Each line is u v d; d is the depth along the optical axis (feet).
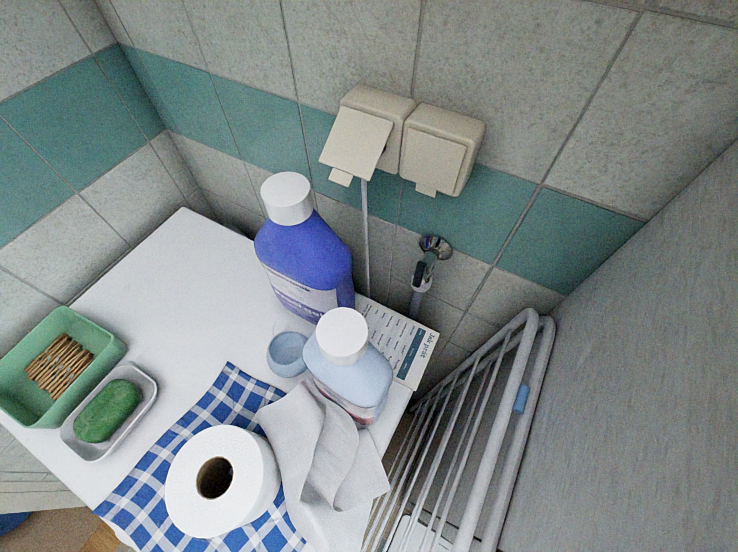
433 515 1.576
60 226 1.764
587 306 1.151
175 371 1.717
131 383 1.583
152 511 1.393
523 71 0.874
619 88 0.798
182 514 1.135
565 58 0.808
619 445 0.673
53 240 1.762
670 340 0.669
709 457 0.476
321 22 1.048
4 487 2.074
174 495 1.164
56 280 1.858
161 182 2.185
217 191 2.375
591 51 0.773
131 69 1.748
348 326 0.948
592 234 1.136
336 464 1.429
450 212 1.393
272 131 1.572
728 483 0.433
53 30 1.417
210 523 1.121
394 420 1.590
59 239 1.786
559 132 0.942
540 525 0.813
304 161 1.622
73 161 1.691
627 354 0.792
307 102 1.331
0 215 1.521
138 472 1.465
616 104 0.826
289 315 1.884
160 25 1.409
